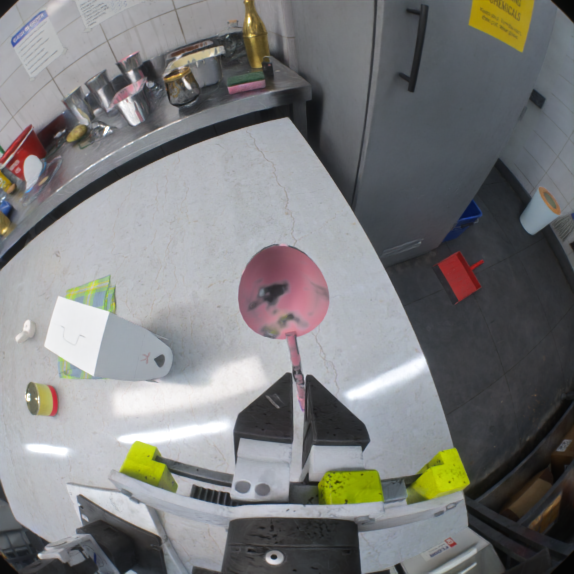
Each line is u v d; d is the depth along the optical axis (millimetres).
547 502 241
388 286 329
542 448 556
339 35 312
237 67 594
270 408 112
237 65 605
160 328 337
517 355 952
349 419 108
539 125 829
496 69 252
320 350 306
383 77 308
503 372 936
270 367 304
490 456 770
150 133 458
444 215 848
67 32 281
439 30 200
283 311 109
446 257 1226
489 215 1312
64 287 392
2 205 475
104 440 272
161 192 450
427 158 529
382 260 1071
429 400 264
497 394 899
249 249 373
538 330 973
